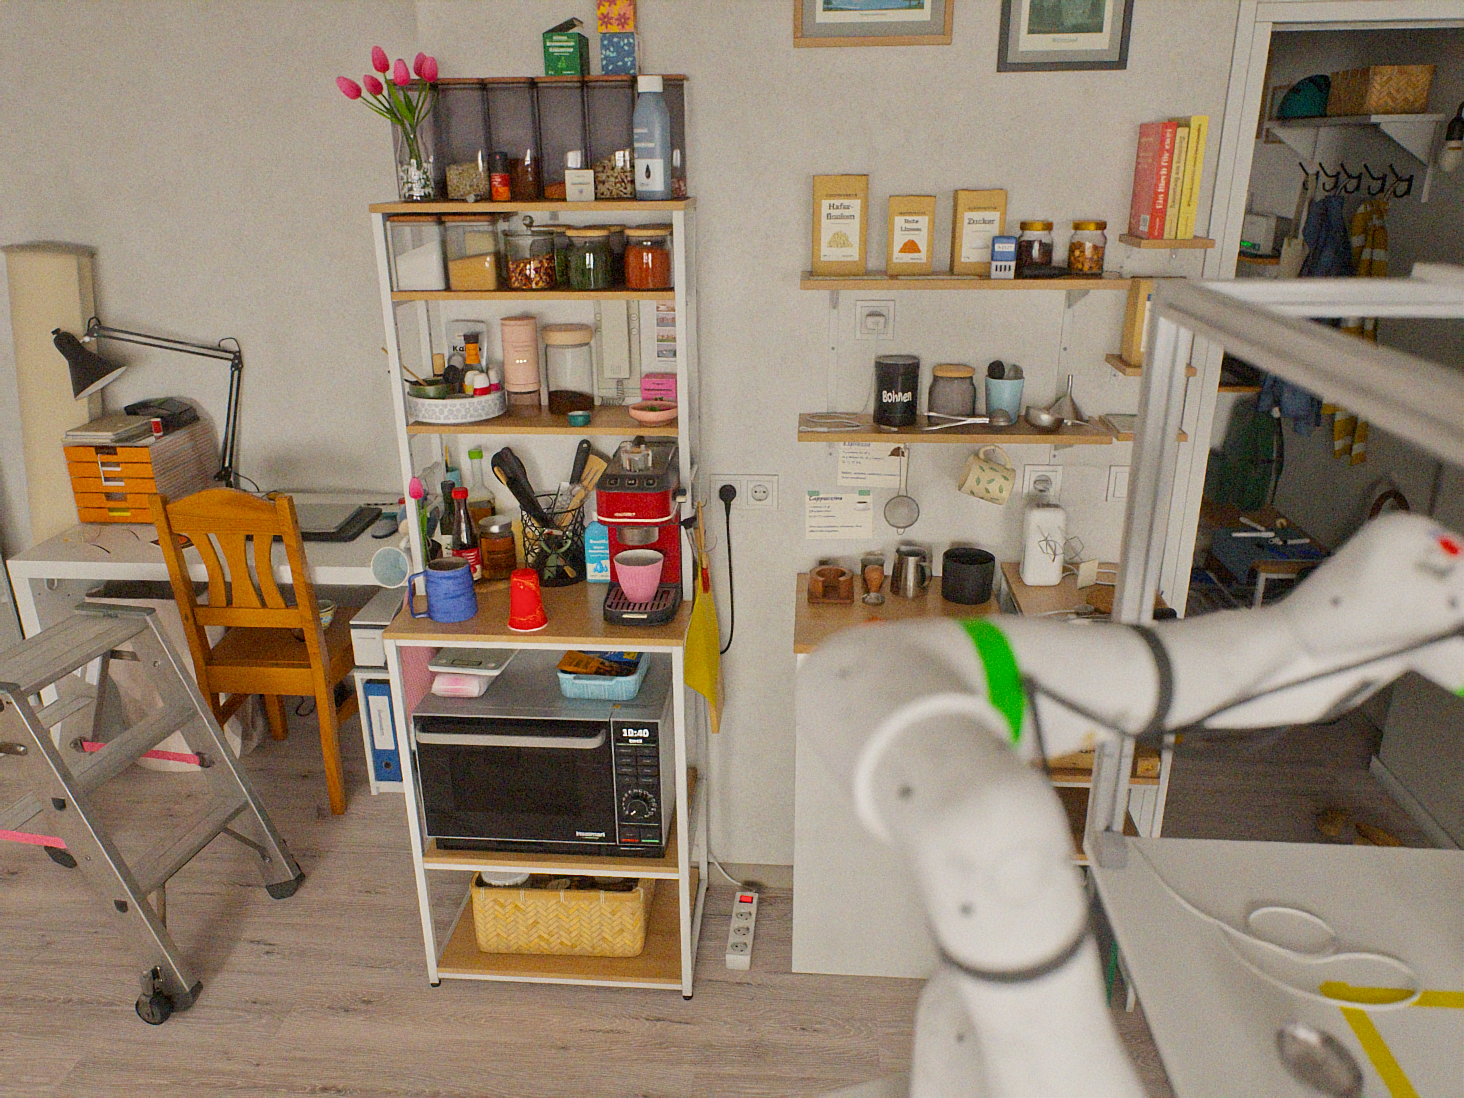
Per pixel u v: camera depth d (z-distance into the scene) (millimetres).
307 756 3389
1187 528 2354
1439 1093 1145
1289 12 1999
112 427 3209
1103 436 2131
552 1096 2158
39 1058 2264
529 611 2129
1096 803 1521
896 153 2149
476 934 2464
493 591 2326
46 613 3066
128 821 3068
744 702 2602
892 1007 2372
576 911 2403
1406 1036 1218
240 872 2844
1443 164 2824
